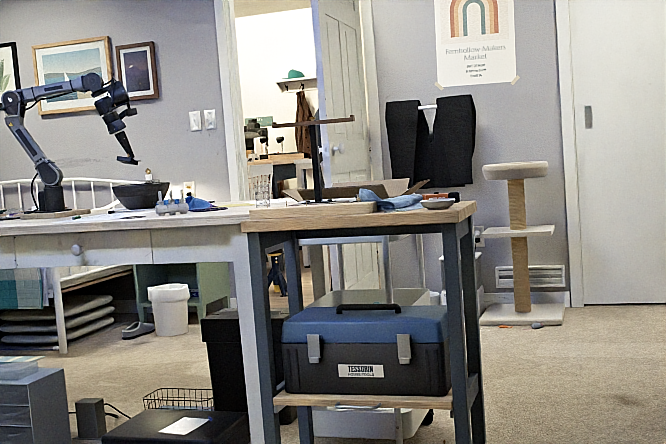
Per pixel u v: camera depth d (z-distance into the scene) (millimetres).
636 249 4216
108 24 5009
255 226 1910
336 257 3835
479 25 4329
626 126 4171
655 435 2409
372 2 4494
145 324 4465
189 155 4930
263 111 8663
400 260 4593
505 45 4299
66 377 3634
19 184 5297
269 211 1920
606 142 4208
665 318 3903
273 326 2712
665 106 4105
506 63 4307
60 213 2721
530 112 4295
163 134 4970
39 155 2767
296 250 2152
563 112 4229
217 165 4880
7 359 4064
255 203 2656
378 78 4526
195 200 2637
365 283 4335
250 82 8675
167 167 4984
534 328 3873
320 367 1937
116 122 2780
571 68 4211
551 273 4300
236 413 2597
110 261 2362
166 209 2350
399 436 2235
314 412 2327
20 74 5240
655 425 2491
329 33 3907
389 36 4484
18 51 5228
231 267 4920
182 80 4894
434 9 4394
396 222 1805
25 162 5297
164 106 4948
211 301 4683
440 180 4420
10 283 4156
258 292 1936
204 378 3439
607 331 3731
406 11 4441
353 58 4335
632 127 4162
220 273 4810
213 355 2799
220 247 2250
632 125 4161
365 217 1826
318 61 3764
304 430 2186
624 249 4234
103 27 5022
